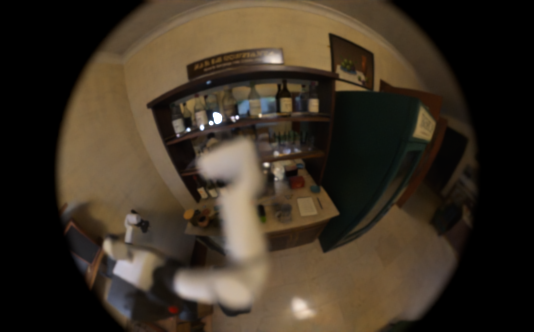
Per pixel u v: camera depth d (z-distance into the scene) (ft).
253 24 1.128
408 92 1.154
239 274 0.418
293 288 2.850
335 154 2.818
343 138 2.345
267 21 1.092
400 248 2.480
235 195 0.584
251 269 0.458
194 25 0.802
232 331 1.281
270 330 1.411
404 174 1.605
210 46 1.351
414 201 4.162
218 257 4.085
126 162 1.651
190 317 0.553
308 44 1.533
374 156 1.514
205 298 0.381
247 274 0.440
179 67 1.468
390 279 1.627
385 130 1.148
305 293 2.589
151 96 1.638
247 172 0.604
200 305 1.510
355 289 2.095
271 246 3.640
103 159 0.851
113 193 1.125
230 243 0.523
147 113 1.868
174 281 0.428
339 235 2.780
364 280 2.245
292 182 3.379
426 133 0.700
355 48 1.372
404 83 1.654
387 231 3.610
